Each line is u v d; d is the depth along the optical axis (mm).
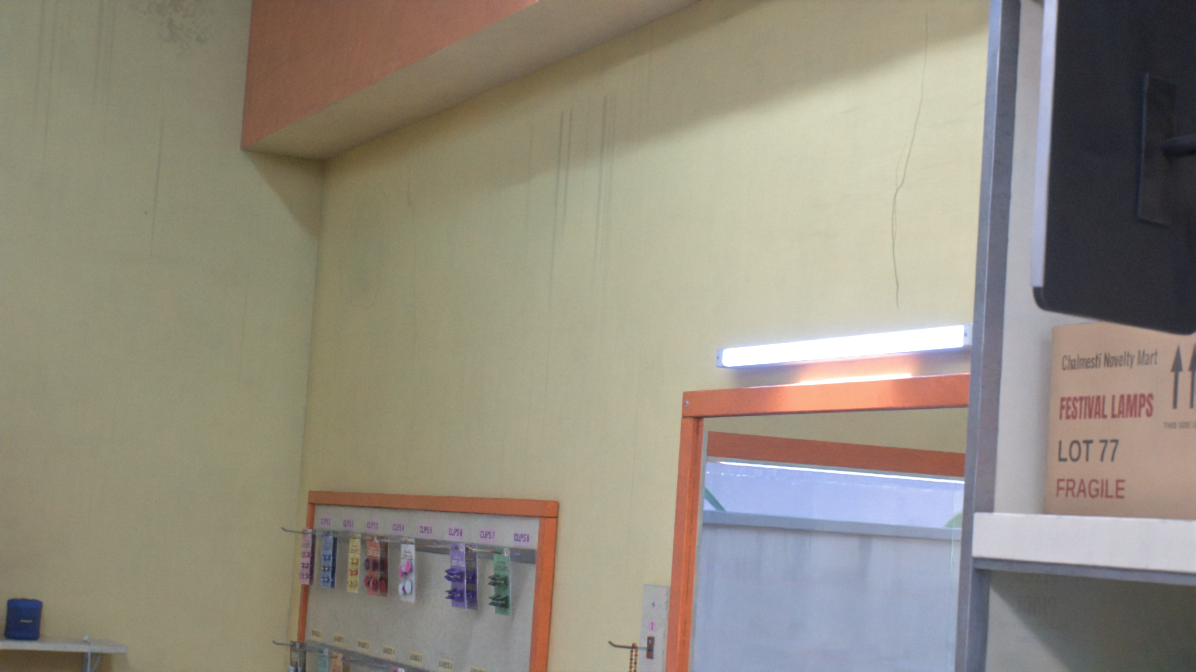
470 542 4394
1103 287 1705
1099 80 1706
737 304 3467
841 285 3175
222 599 5489
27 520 5320
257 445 5540
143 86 5476
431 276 4805
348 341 5310
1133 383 2053
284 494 5560
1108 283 1709
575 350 4040
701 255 3600
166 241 5479
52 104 5390
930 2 3027
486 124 4579
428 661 4550
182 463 5467
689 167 3673
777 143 3396
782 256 3346
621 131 3942
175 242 5487
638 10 3788
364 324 5208
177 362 5475
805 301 3268
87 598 5365
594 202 4024
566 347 4080
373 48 4611
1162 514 1998
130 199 5450
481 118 4610
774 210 3384
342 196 5467
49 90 5389
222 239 5532
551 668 4004
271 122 5306
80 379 5383
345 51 4795
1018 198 2199
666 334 3693
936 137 2980
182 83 5513
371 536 4787
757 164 3450
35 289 5353
